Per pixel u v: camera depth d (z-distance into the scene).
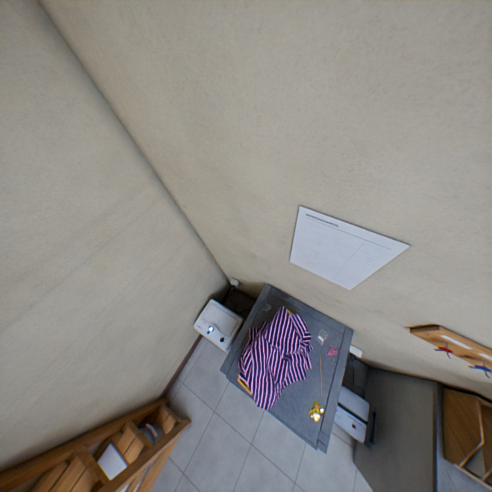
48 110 0.367
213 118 0.315
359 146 0.232
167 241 0.793
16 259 0.407
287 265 0.661
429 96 0.169
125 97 0.392
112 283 0.636
